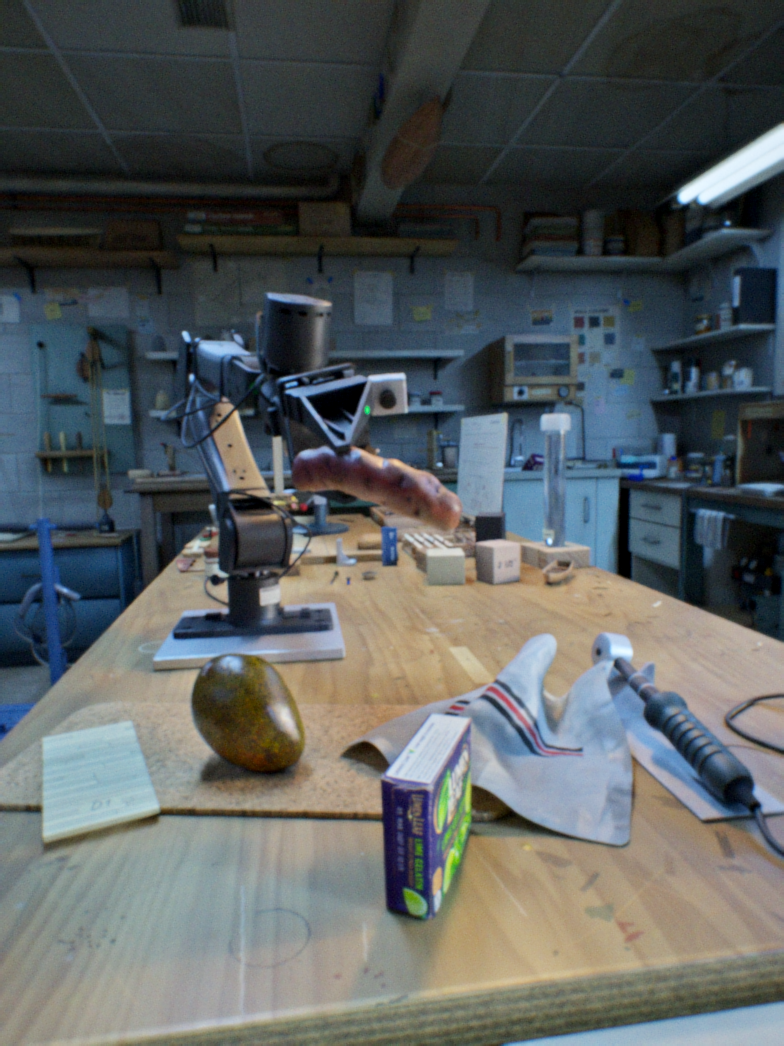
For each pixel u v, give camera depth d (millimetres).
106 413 3516
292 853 400
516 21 2231
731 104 2837
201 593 1097
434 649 777
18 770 501
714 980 313
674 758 498
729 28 2299
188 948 327
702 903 349
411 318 3711
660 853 391
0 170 3317
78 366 3425
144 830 427
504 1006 299
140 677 708
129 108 2742
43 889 373
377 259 3648
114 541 3178
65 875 384
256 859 395
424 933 333
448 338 3752
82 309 3470
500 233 3679
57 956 324
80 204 3412
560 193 3743
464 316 3746
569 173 3542
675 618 881
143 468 3608
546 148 3226
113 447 3541
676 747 476
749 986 316
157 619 941
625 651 584
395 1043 293
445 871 357
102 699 650
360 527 1729
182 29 2228
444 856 356
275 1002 294
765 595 2719
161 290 3510
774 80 2648
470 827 417
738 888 359
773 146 2409
